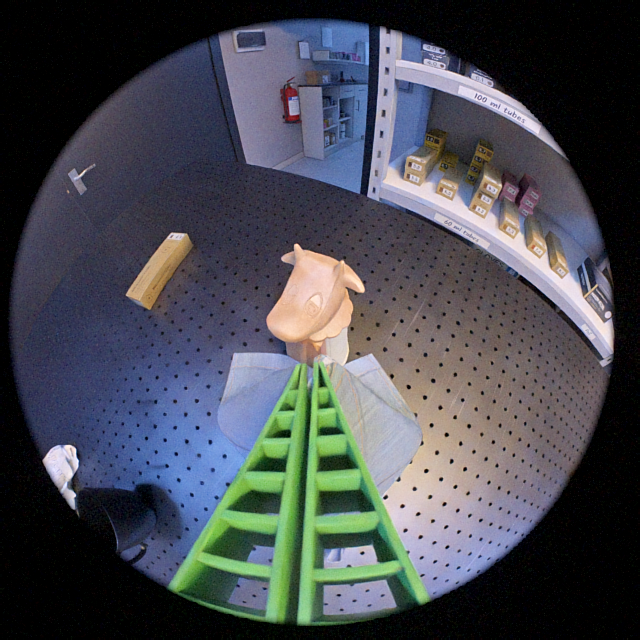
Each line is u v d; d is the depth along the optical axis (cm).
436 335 28.0
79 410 24.2
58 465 15.9
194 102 73.4
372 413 11.6
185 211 45.6
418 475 20.3
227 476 21.3
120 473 20.2
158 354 29.0
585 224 31.7
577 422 17.7
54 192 53.9
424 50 15.4
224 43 65.1
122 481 19.6
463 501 17.6
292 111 152.8
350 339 28.5
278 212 41.5
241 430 15.1
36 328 34.2
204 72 61.1
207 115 85.8
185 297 33.3
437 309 29.8
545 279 32.7
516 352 25.6
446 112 44.4
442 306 30.0
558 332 26.1
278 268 34.6
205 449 22.8
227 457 22.4
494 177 32.6
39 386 25.8
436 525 16.7
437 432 22.3
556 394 21.3
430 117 49.6
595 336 25.5
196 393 26.1
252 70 102.8
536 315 28.1
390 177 46.7
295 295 14.6
